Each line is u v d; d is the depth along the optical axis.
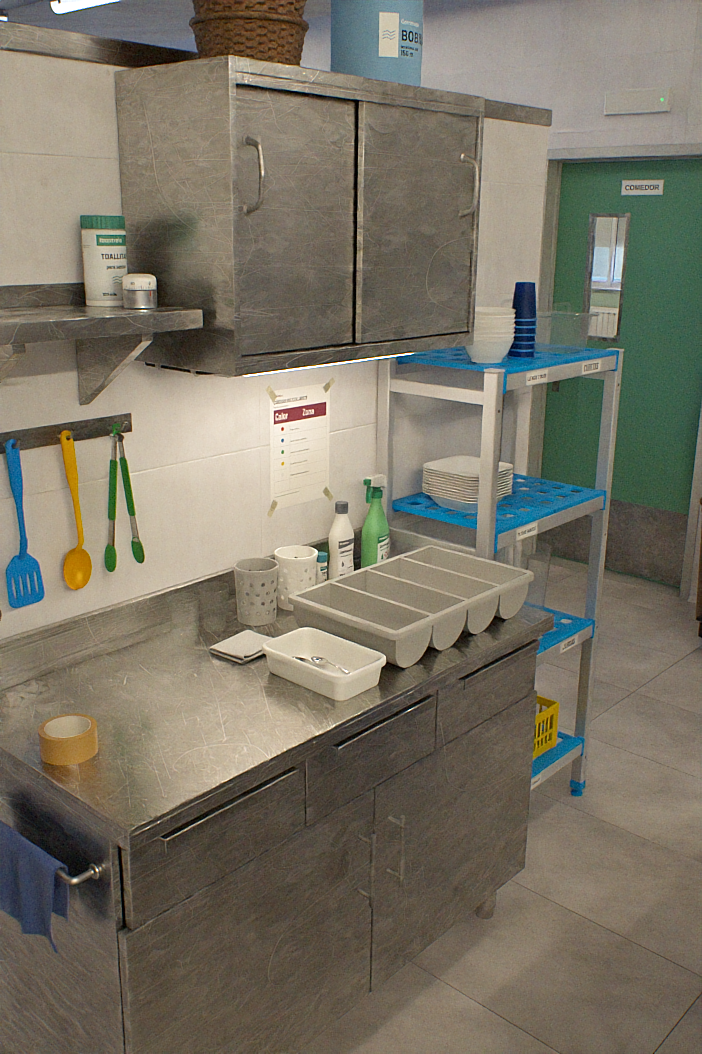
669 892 2.821
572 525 5.507
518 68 5.040
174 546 2.296
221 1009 1.857
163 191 1.914
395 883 2.211
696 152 4.533
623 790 3.326
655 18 4.539
